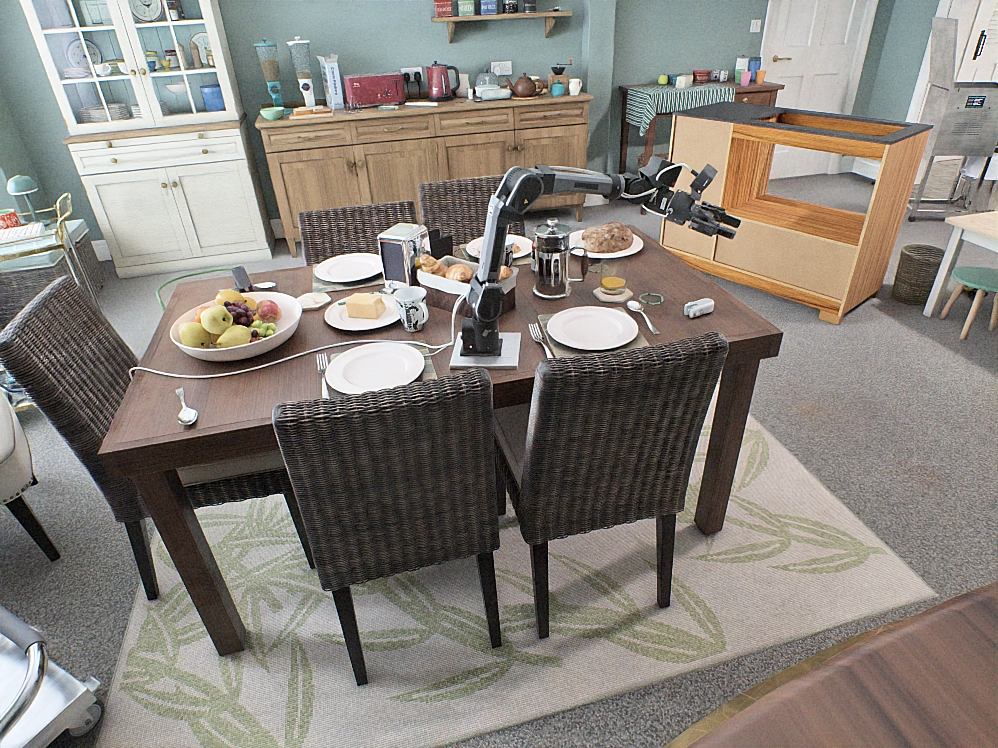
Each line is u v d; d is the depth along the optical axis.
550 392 1.176
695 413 1.346
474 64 4.319
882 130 3.045
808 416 2.474
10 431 1.819
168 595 1.828
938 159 5.816
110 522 2.103
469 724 1.474
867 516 2.002
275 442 1.311
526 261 1.985
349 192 4.053
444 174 4.152
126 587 1.863
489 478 1.334
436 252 1.938
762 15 4.667
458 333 1.565
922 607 1.701
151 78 3.560
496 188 2.367
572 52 4.449
